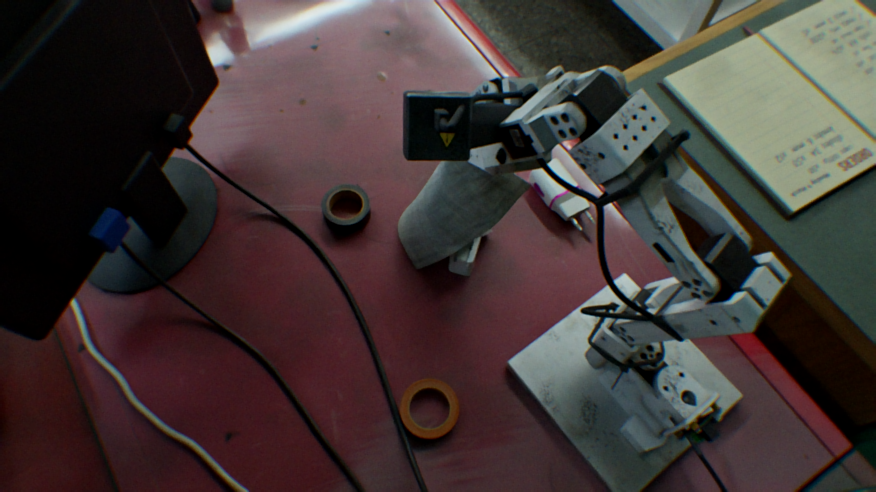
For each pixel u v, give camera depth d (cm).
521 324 65.0
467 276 67.3
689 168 39.4
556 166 70.7
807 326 65.7
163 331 63.4
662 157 37.9
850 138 68.7
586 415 59.5
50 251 50.9
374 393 61.2
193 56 63.5
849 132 69.1
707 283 38.3
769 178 65.9
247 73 79.2
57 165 48.5
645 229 38.8
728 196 66.3
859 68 73.1
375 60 80.9
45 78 44.8
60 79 46.1
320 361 62.5
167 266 65.8
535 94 42.4
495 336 64.3
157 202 62.1
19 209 46.3
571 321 63.8
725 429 60.7
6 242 48.0
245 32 82.4
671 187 39.5
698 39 76.2
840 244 63.7
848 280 61.8
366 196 69.3
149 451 58.0
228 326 63.8
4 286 49.2
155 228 63.2
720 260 38.7
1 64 42.5
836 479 54.7
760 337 73.1
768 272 38.6
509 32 194.1
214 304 64.9
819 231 64.3
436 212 58.8
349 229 68.5
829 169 66.7
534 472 58.3
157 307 64.5
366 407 60.5
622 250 69.4
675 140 38.3
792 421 61.3
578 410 59.7
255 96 77.6
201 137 74.5
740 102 70.5
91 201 53.6
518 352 63.6
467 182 54.9
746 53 74.0
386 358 62.8
